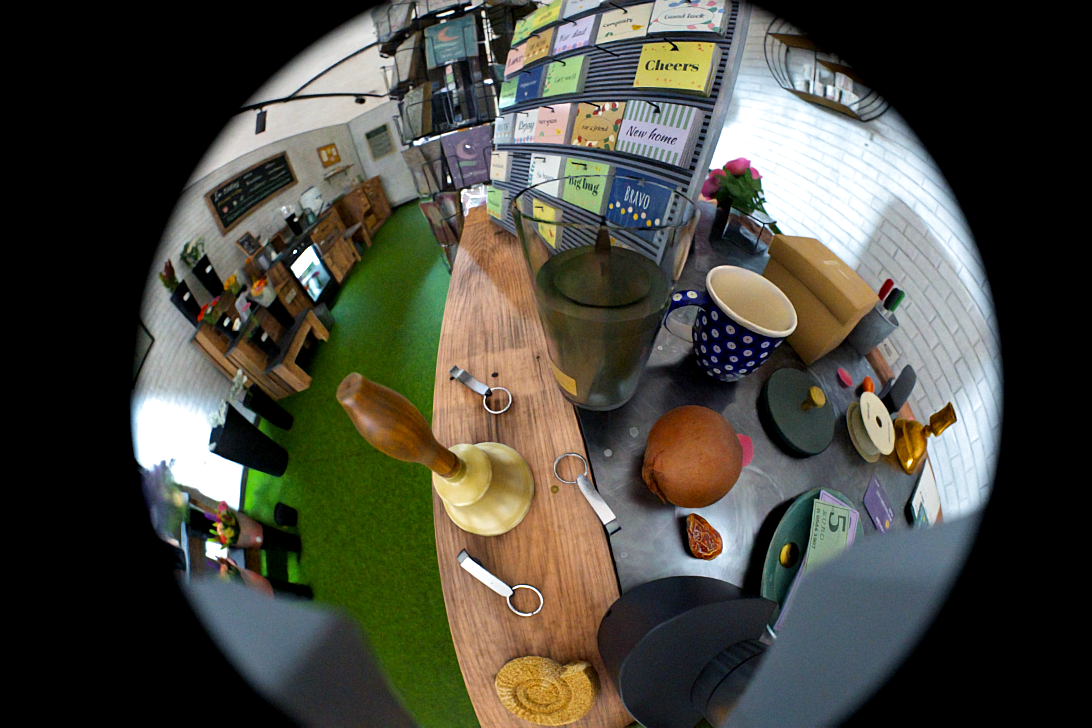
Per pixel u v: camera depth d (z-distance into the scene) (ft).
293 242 4.653
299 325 4.440
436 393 0.855
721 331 0.628
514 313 1.033
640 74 0.362
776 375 0.761
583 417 0.781
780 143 2.056
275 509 2.776
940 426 0.309
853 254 1.906
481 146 1.495
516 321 1.007
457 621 0.484
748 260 1.242
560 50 0.439
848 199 1.525
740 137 2.763
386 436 0.281
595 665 0.417
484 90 1.556
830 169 1.511
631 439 0.736
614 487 0.669
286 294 4.458
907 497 0.430
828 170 1.554
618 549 0.584
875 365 0.809
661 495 0.529
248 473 3.473
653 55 0.282
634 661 0.271
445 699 1.724
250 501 3.079
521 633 0.474
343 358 5.153
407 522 3.257
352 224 8.693
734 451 0.462
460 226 2.299
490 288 1.140
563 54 0.466
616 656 0.308
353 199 7.640
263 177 2.569
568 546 0.596
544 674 0.362
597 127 0.615
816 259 0.643
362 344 5.402
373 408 0.258
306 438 4.051
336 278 6.921
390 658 2.013
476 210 1.791
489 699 0.349
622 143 0.574
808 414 0.667
